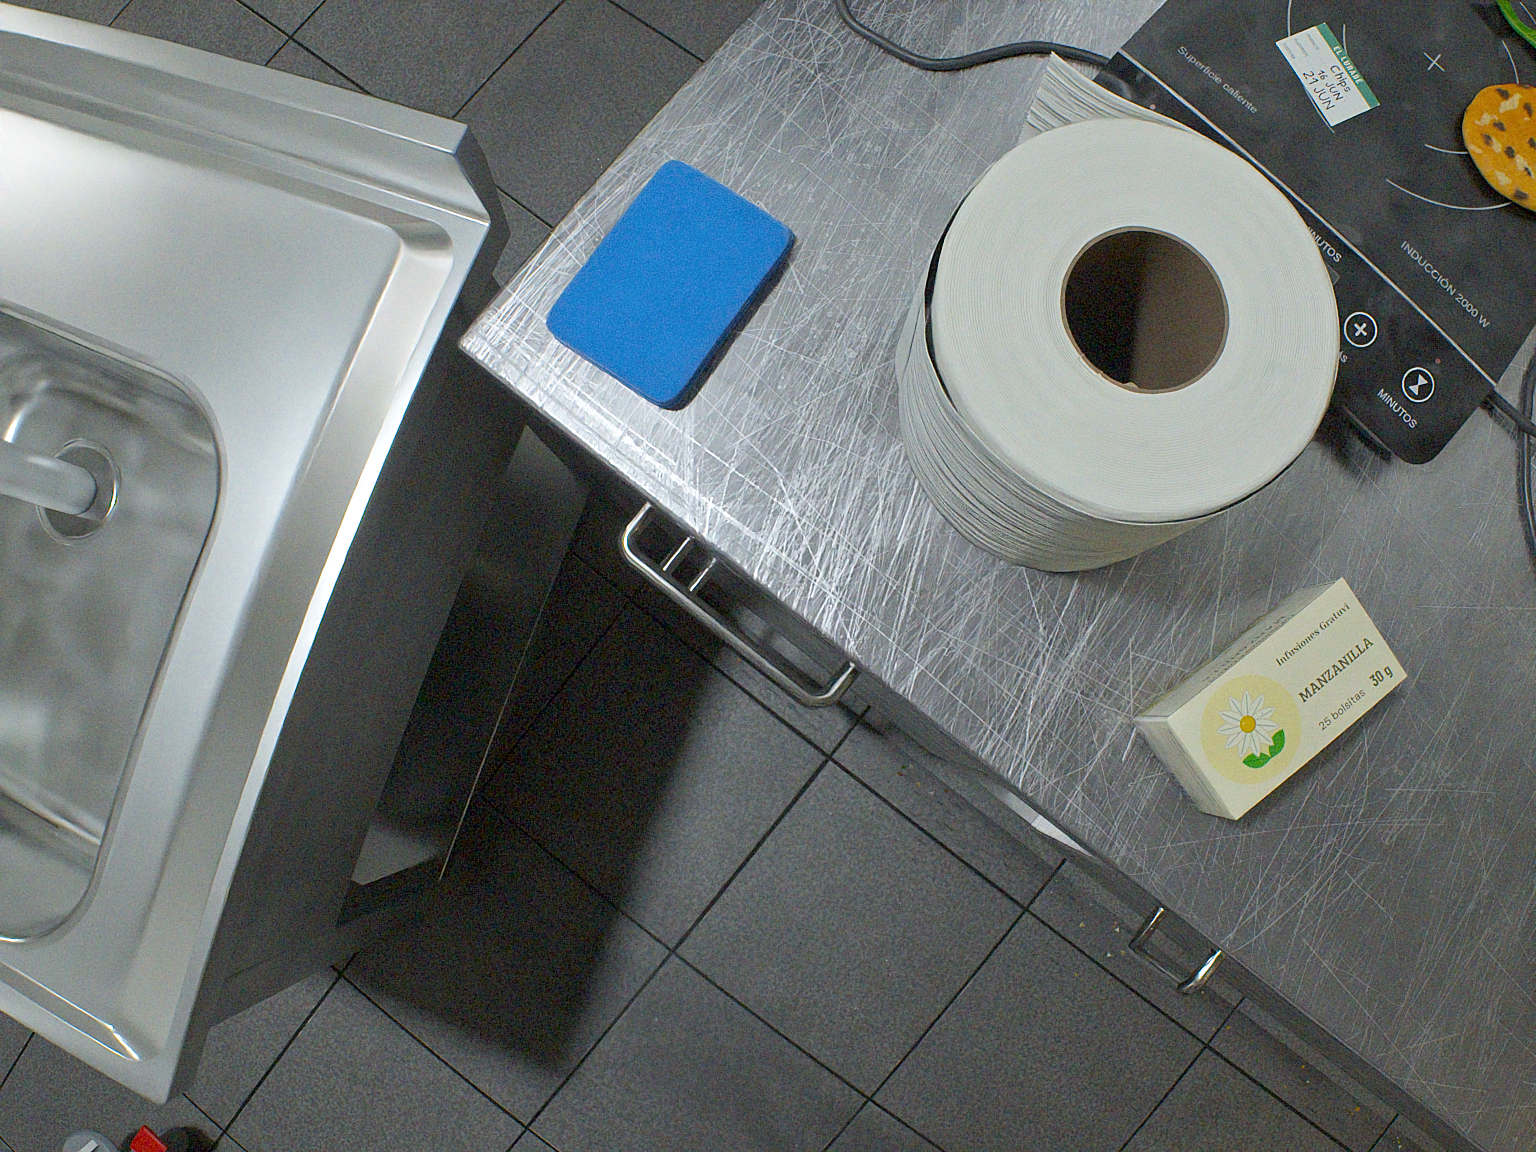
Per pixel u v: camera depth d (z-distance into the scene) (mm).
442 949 1543
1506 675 726
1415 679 725
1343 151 691
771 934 1549
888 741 1569
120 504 998
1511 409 729
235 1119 1519
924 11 762
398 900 1202
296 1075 1525
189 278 760
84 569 993
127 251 762
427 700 1366
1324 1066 1534
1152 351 656
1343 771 720
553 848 1557
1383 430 700
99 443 1006
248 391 753
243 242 762
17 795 969
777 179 750
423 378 745
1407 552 732
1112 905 1554
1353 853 716
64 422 1005
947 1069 1534
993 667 725
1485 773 720
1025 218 543
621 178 750
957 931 1550
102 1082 1519
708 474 734
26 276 760
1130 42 696
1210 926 712
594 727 1570
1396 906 713
